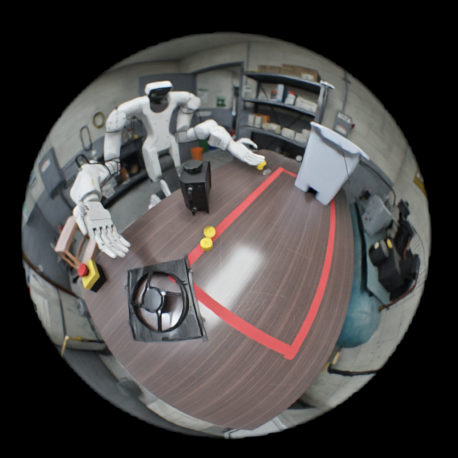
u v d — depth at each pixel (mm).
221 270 304
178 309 243
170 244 338
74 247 1069
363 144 567
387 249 289
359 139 569
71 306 297
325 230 396
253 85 841
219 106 2340
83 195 155
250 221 398
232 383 140
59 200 695
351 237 385
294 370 147
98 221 187
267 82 704
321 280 286
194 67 704
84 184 154
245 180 541
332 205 500
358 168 837
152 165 590
